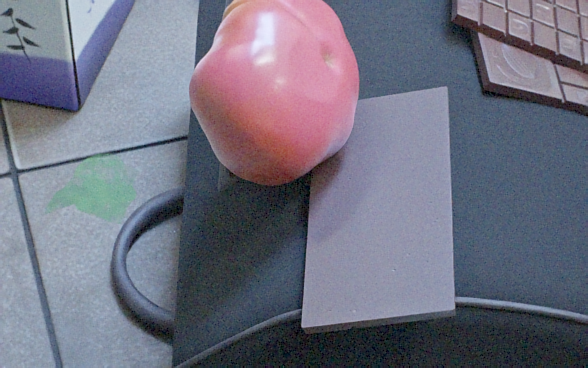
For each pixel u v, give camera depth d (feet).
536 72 2.518
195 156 2.655
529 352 2.170
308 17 2.190
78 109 3.434
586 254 2.236
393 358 2.175
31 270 3.044
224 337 2.239
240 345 2.215
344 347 2.164
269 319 2.178
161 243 3.113
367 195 2.231
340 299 2.091
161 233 3.135
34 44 3.261
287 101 2.114
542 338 2.149
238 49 2.109
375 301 2.067
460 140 2.365
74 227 3.141
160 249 3.099
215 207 2.479
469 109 2.429
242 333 2.207
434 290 2.047
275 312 2.173
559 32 2.604
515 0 2.625
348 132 2.246
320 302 2.099
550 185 2.332
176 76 3.535
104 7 3.450
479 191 2.282
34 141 3.345
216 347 2.243
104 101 3.458
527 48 2.553
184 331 2.338
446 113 2.312
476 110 2.430
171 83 3.514
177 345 2.337
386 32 2.571
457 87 2.466
